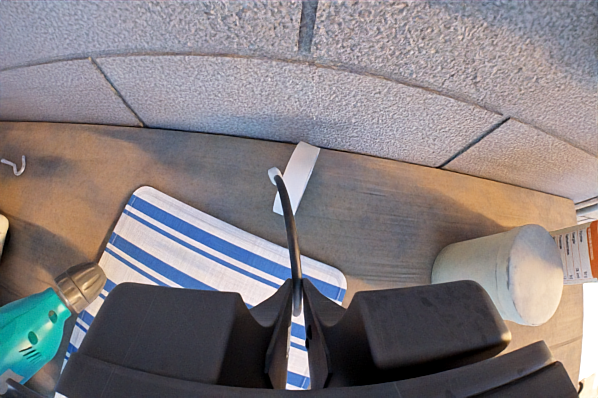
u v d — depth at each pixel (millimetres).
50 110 242
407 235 260
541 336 226
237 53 169
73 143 260
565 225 287
